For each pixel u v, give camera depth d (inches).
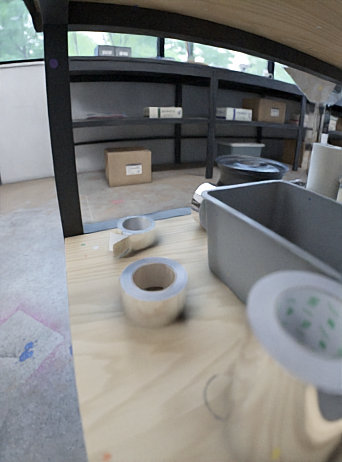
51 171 81.99
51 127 20.92
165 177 81.10
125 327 14.99
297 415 5.82
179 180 78.10
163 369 12.49
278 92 99.79
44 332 23.87
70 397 18.09
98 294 17.61
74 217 24.93
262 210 23.08
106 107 83.28
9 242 40.40
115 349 13.48
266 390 6.47
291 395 5.77
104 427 9.59
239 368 8.13
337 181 26.83
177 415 10.31
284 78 1262.73
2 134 69.90
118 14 19.88
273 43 28.36
